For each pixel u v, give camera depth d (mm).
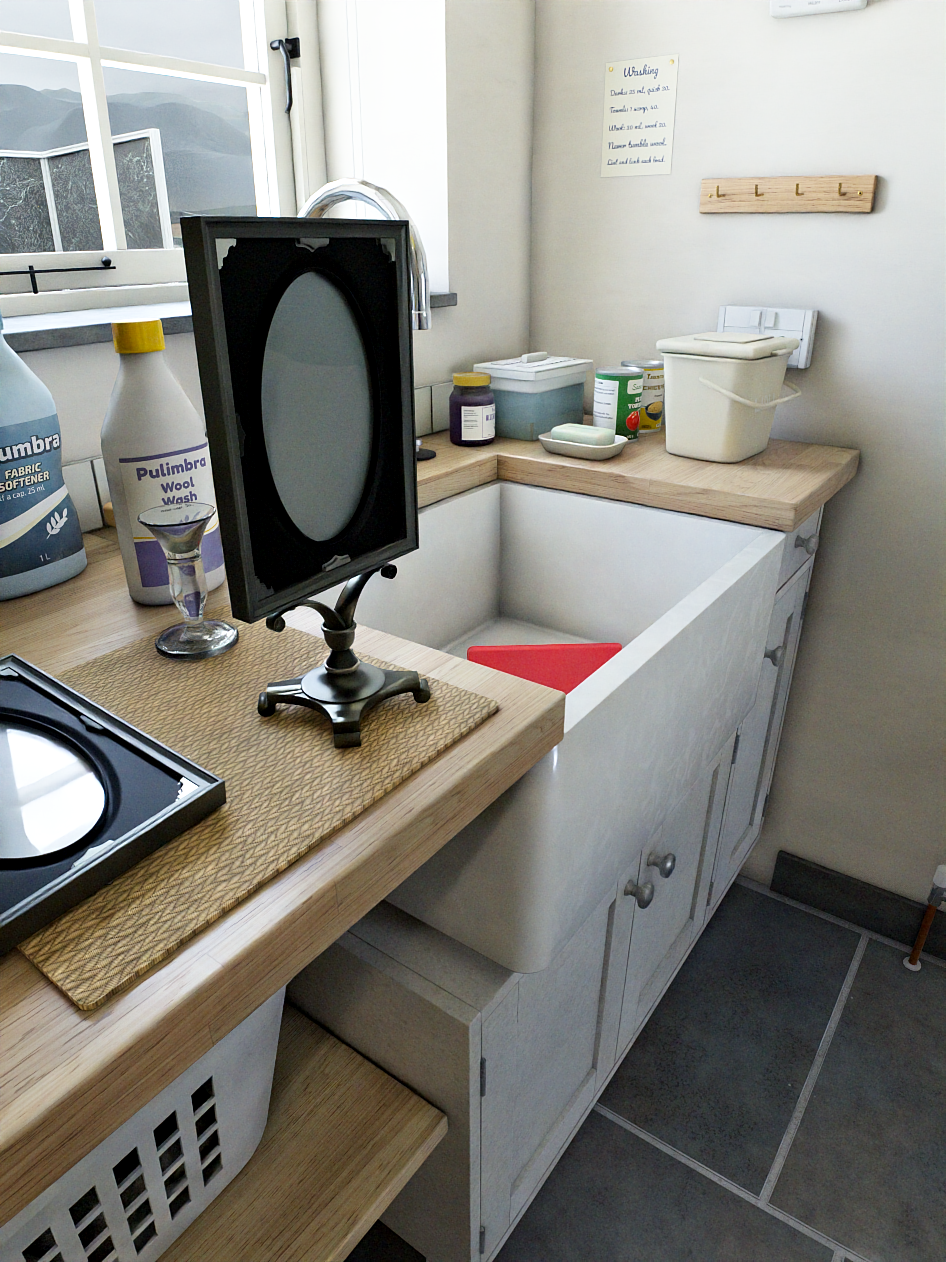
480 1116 752
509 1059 771
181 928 361
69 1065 301
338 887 399
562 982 863
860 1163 1108
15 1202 282
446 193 1233
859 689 1375
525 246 1433
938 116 1024
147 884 386
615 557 1140
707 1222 1045
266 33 1210
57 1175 295
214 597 720
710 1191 1083
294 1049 804
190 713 531
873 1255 995
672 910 1184
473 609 1240
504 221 1366
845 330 1191
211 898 378
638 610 1147
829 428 1256
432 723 518
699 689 847
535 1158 940
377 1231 1042
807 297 1206
